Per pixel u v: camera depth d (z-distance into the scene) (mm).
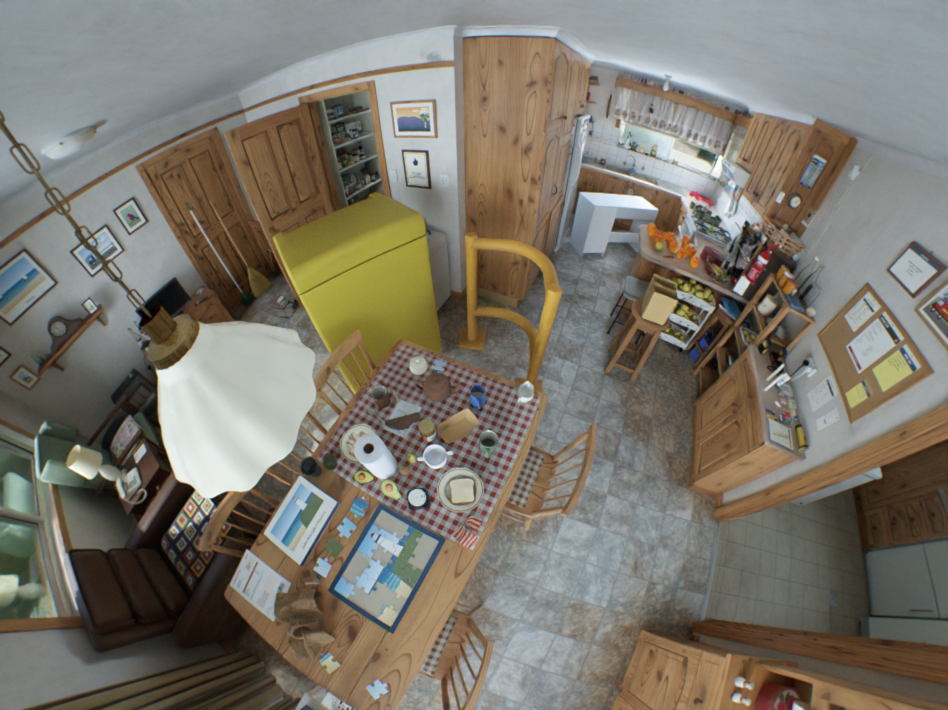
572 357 2581
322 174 2411
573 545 1651
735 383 1641
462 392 1503
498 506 1163
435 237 2369
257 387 323
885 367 615
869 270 748
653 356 2585
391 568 989
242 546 1114
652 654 980
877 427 605
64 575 526
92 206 1155
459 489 1186
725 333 1998
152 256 1876
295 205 2348
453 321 2845
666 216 3573
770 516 1541
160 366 239
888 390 582
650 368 2500
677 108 2693
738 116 2195
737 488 1527
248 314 3006
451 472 1237
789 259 1428
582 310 2948
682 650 825
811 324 1172
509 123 1627
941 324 364
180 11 244
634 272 2613
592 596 1430
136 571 777
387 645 795
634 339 2715
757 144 1609
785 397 1252
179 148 1649
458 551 1048
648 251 2148
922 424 397
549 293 1513
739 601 1209
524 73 1314
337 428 1374
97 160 1037
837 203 965
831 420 895
